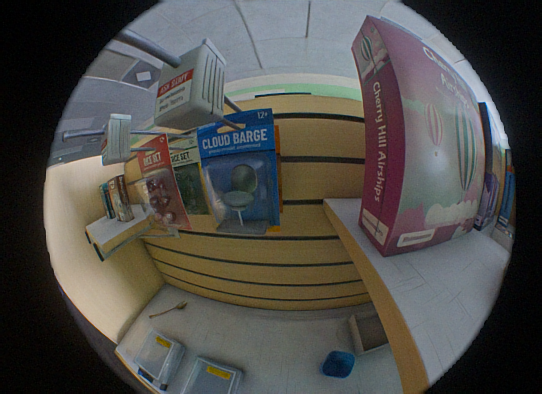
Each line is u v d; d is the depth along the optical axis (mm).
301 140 204
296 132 200
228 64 1101
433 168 51
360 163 217
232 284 333
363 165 206
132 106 1025
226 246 286
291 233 260
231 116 106
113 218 164
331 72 1343
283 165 220
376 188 89
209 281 343
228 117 106
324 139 199
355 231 116
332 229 250
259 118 105
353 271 283
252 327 294
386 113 60
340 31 500
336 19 345
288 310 366
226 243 283
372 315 273
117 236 105
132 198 279
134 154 229
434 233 64
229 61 1042
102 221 142
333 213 168
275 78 1567
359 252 92
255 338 259
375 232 89
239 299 358
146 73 583
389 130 62
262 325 303
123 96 648
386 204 76
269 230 160
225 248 288
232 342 238
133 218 165
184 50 572
